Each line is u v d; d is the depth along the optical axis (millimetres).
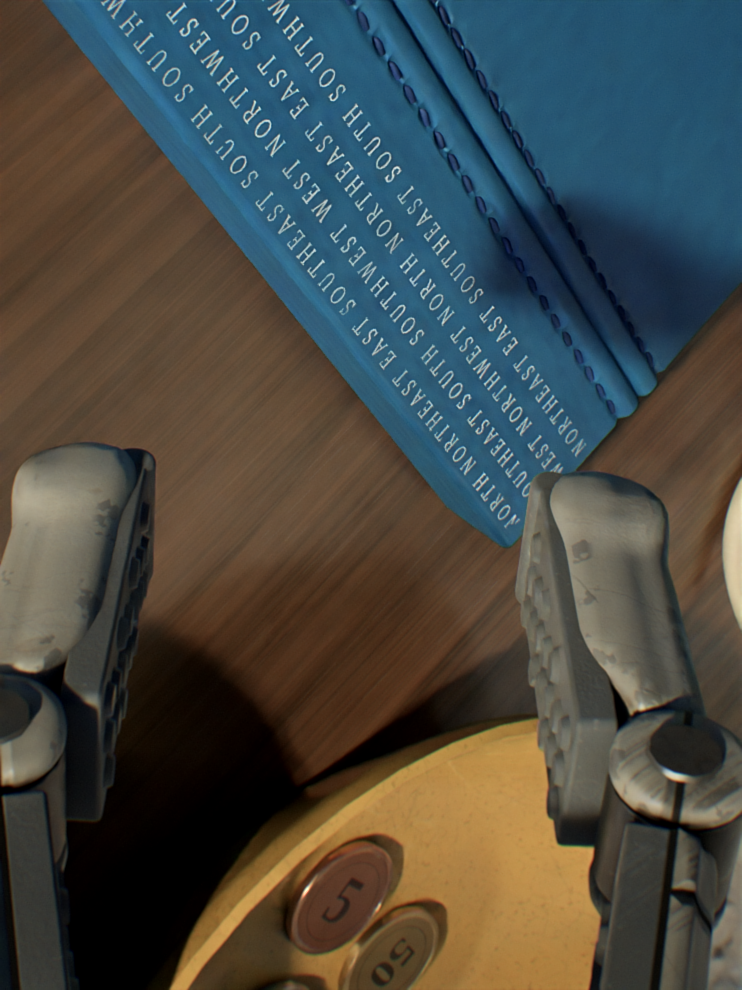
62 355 309
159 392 324
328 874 386
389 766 351
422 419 338
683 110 349
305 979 400
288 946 392
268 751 375
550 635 187
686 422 419
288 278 311
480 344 340
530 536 201
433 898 417
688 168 356
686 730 169
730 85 355
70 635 175
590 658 178
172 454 331
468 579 393
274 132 293
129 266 311
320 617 370
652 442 414
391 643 386
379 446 362
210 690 359
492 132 320
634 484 200
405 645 389
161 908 374
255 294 329
